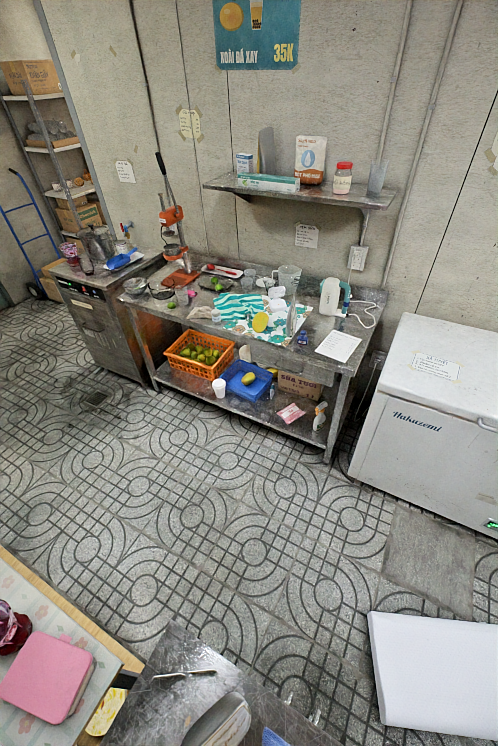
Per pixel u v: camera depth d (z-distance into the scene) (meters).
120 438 2.238
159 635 1.457
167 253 1.895
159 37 1.529
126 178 2.126
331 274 1.868
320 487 1.933
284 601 1.533
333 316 1.714
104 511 1.873
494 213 1.351
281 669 1.362
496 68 1.107
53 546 1.745
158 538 1.756
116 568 1.658
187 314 1.775
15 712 0.736
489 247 1.432
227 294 1.875
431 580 1.573
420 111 1.263
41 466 2.101
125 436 2.249
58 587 1.606
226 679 0.727
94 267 2.098
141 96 1.744
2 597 0.898
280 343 1.565
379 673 1.281
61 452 2.173
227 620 1.488
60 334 3.143
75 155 3.637
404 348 1.508
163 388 2.570
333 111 1.392
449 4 1.070
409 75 1.216
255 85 1.467
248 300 1.832
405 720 1.181
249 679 0.726
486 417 1.225
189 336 2.582
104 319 2.123
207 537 1.751
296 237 1.823
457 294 1.615
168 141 1.831
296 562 1.650
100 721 1.103
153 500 1.911
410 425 1.437
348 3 1.175
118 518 1.842
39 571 1.660
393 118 1.314
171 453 2.138
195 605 1.533
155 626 1.481
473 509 1.584
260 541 1.728
